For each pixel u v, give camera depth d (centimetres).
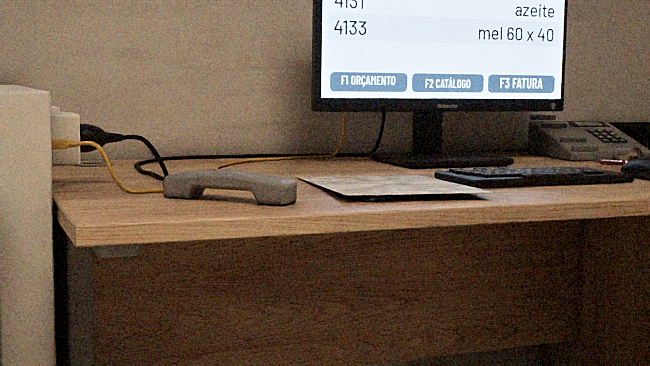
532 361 215.8
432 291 184.4
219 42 179.3
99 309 159.6
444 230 183.9
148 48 174.3
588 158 183.5
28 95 111.8
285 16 183.8
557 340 197.5
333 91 163.2
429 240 182.9
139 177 144.5
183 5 175.9
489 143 204.8
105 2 170.4
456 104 173.0
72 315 144.1
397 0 165.9
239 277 168.7
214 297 167.3
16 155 112.1
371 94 166.0
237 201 118.8
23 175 112.6
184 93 177.8
